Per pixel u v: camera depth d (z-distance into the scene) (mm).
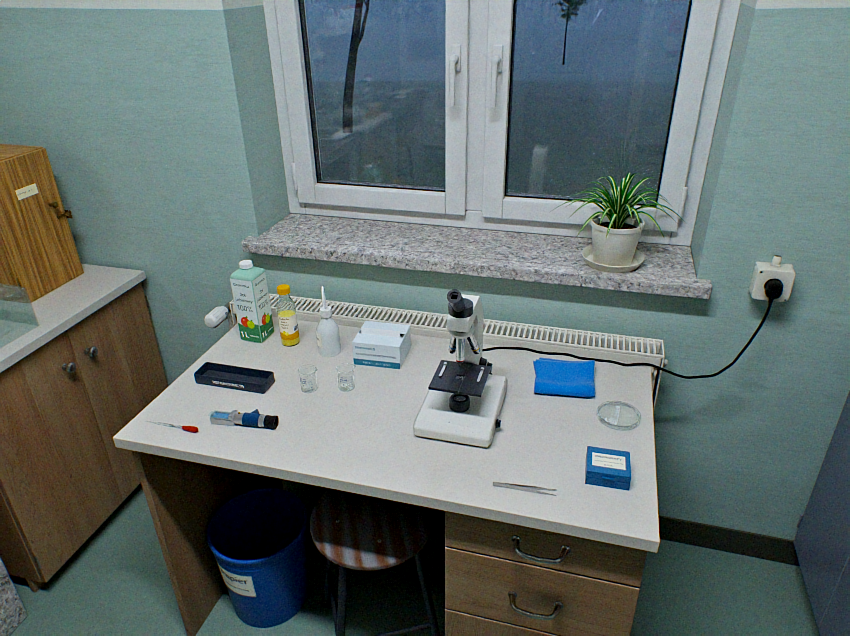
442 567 2076
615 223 1737
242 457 1416
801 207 1565
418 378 1674
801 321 1696
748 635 1858
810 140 1492
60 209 2066
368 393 1619
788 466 1910
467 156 1951
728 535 2080
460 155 1933
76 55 1902
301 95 1979
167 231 2119
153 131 1954
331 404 1581
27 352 1786
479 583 1425
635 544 1212
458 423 1443
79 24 1852
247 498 1958
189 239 2111
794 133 1494
